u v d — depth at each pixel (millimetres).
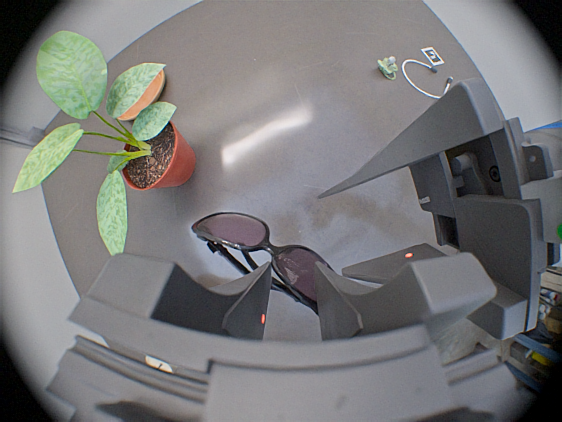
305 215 334
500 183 55
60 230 326
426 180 108
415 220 337
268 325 337
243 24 325
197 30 323
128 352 335
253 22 325
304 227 335
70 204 326
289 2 325
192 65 326
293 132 332
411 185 336
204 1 321
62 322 253
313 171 333
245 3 323
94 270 330
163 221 331
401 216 337
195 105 328
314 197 334
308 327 338
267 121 331
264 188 333
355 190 335
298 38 328
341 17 327
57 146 110
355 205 335
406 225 337
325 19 327
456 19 292
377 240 337
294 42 328
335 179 334
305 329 338
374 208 336
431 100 334
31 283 224
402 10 328
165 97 326
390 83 332
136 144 210
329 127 332
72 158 324
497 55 264
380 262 132
